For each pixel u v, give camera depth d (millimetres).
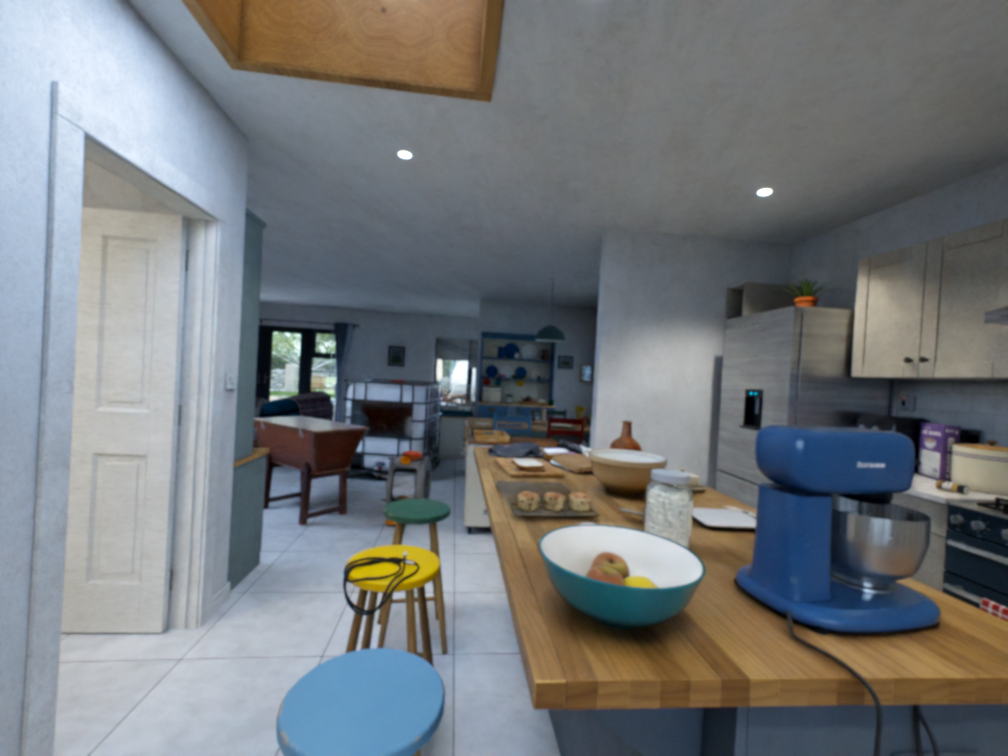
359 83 1938
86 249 2129
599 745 1228
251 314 2672
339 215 3665
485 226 3731
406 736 841
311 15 1876
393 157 2616
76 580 2147
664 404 3682
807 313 2775
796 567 836
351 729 850
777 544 866
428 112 2146
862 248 3130
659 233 3654
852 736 696
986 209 2417
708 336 3713
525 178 2793
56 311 1348
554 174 2717
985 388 2368
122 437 2152
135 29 1635
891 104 1920
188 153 1971
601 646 712
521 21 1572
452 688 1907
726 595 912
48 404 1339
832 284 3360
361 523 3862
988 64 1674
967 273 2194
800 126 2104
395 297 7613
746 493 3110
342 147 2534
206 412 2226
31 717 1350
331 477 5410
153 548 2169
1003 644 795
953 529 1931
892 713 703
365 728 854
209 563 2292
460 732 1678
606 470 1632
